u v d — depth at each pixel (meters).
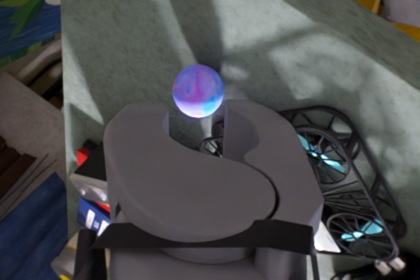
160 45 0.345
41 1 1.522
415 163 0.291
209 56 0.325
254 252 0.140
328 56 0.271
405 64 0.259
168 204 0.142
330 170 0.339
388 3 1.166
